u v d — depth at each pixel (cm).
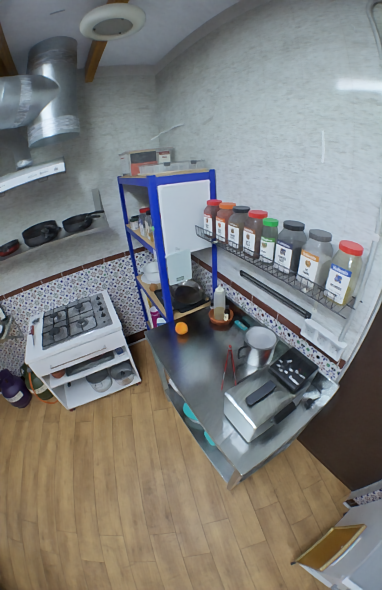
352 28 19.9
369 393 78.4
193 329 137.8
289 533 76.8
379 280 58.4
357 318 70.2
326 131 54.5
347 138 49.4
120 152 148.7
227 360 115.7
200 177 112.1
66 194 142.3
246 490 112.0
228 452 73.8
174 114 126.3
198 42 74.0
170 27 64.8
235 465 68.7
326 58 36.6
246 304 133.8
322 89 46.1
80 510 91.2
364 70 29.6
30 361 122.8
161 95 129.6
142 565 60.5
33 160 114.7
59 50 50.7
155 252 125.7
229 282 141.1
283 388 77.6
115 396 185.3
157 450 142.8
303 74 47.7
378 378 73.1
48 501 89.8
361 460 83.7
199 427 139.8
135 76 118.0
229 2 40.1
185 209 115.5
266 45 49.6
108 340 152.8
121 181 149.0
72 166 134.4
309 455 126.8
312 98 51.3
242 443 76.6
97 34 43.8
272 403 72.6
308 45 37.5
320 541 56.3
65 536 67.7
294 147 68.7
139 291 216.1
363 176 51.1
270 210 92.9
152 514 97.8
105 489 110.7
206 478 122.8
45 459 121.6
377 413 74.3
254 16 41.2
